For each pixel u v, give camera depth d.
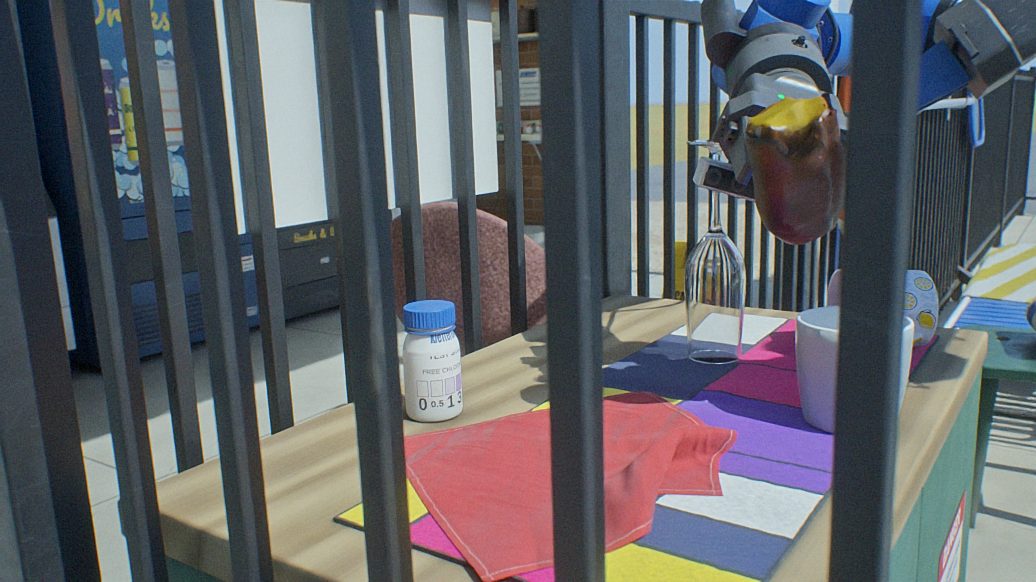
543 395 0.776
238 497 0.434
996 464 2.474
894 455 0.255
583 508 0.312
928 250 3.532
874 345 0.243
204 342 4.146
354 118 0.339
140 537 0.501
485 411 0.740
